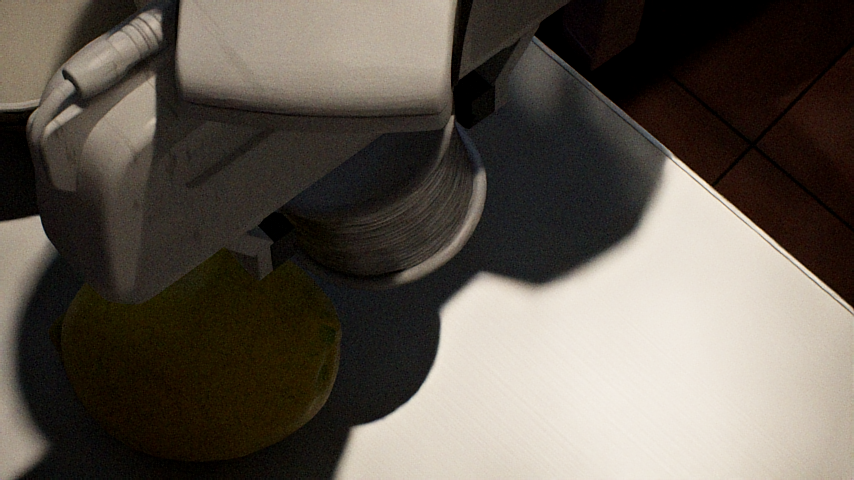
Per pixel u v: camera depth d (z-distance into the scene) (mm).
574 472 831
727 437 832
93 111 626
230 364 769
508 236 857
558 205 860
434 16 572
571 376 841
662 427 834
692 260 851
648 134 866
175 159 639
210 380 770
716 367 839
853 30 1831
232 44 574
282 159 676
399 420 840
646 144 865
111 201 636
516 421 837
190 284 776
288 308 775
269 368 770
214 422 777
